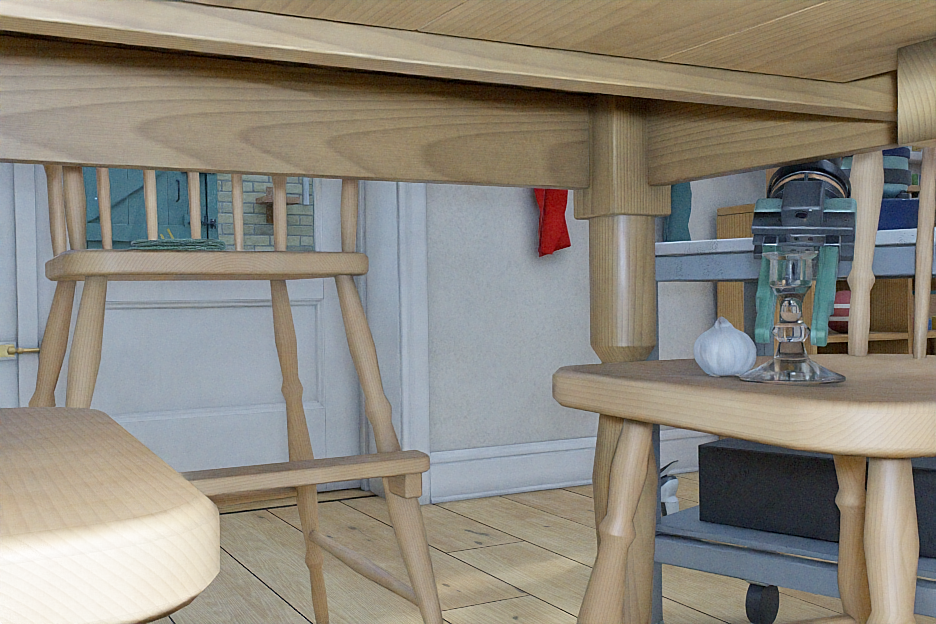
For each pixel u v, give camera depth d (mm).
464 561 1964
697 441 2926
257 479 1002
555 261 2709
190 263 1047
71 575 292
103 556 297
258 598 1746
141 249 1108
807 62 578
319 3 447
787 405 637
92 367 1010
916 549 641
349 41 492
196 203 1350
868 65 590
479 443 2602
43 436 507
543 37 511
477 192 2593
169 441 2459
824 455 1219
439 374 2545
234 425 2535
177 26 453
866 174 1056
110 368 2408
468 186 2580
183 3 455
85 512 319
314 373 2650
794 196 831
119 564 300
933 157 1019
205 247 1127
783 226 841
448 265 2554
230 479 989
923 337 999
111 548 299
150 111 818
